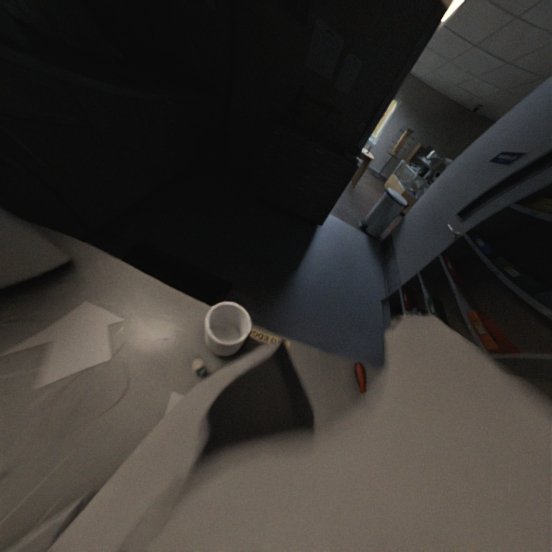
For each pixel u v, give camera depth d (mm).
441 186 1728
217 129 2036
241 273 1588
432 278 1573
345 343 1533
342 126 1749
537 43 2331
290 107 1602
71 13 969
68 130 882
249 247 1782
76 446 223
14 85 770
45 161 857
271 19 1336
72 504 208
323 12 1268
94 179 1036
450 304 1311
